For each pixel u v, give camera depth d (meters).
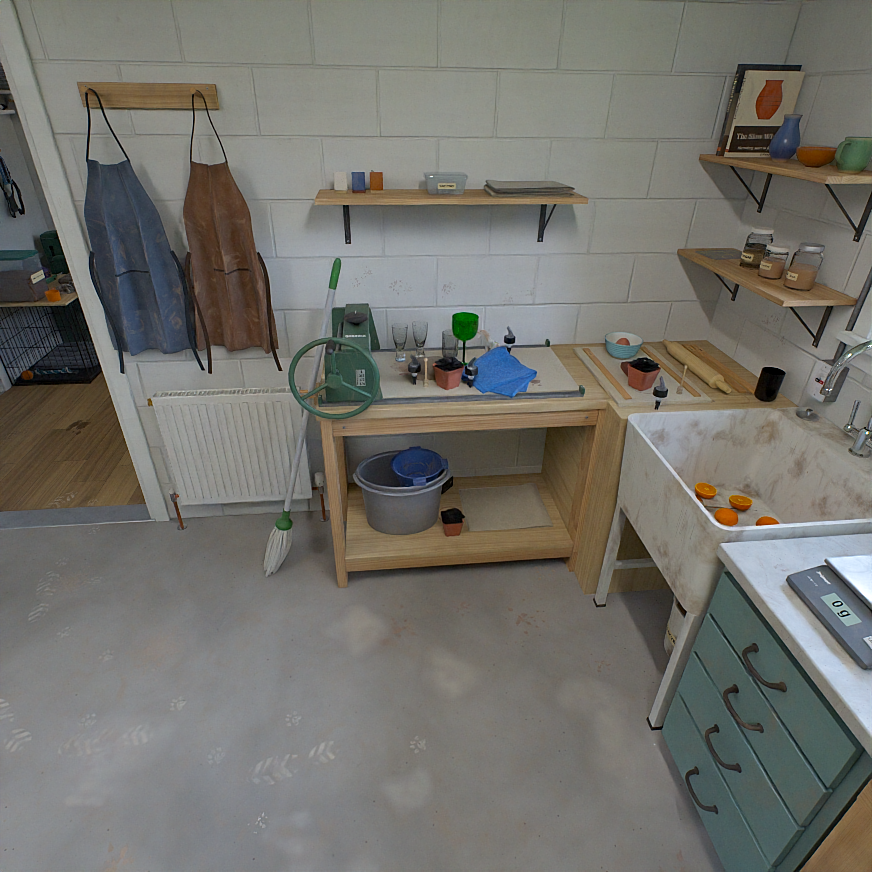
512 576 2.366
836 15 1.713
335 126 1.888
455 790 1.633
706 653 1.423
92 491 2.833
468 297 2.248
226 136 1.870
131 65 1.744
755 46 1.896
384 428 1.929
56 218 1.944
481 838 1.528
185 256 2.054
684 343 2.421
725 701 1.277
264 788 1.631
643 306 2.349
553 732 1.786
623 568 2.135
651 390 1.994
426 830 1.543
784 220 1.967
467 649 2.051
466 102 1.892
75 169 1.873
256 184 1.955
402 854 1.493
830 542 1.337
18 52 1.684
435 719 1.818
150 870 1.456
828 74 1.753
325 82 1.820
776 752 1.177
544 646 2.066
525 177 2.036
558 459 2.465
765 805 1.220
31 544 2.496
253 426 2.338
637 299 2.330
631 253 2.225
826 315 1.794
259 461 2.431
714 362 2.227
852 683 1.013
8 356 3.799
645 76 1.908
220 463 2.415
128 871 1.453
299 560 2.432
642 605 2.239
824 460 1.664
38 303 3.567
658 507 1.636
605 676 1.962
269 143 1.894
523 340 2.372
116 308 2.078
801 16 1.850
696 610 1.510
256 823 1.552
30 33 1.678
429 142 1.943
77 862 1.469
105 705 1.845
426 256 2.146
